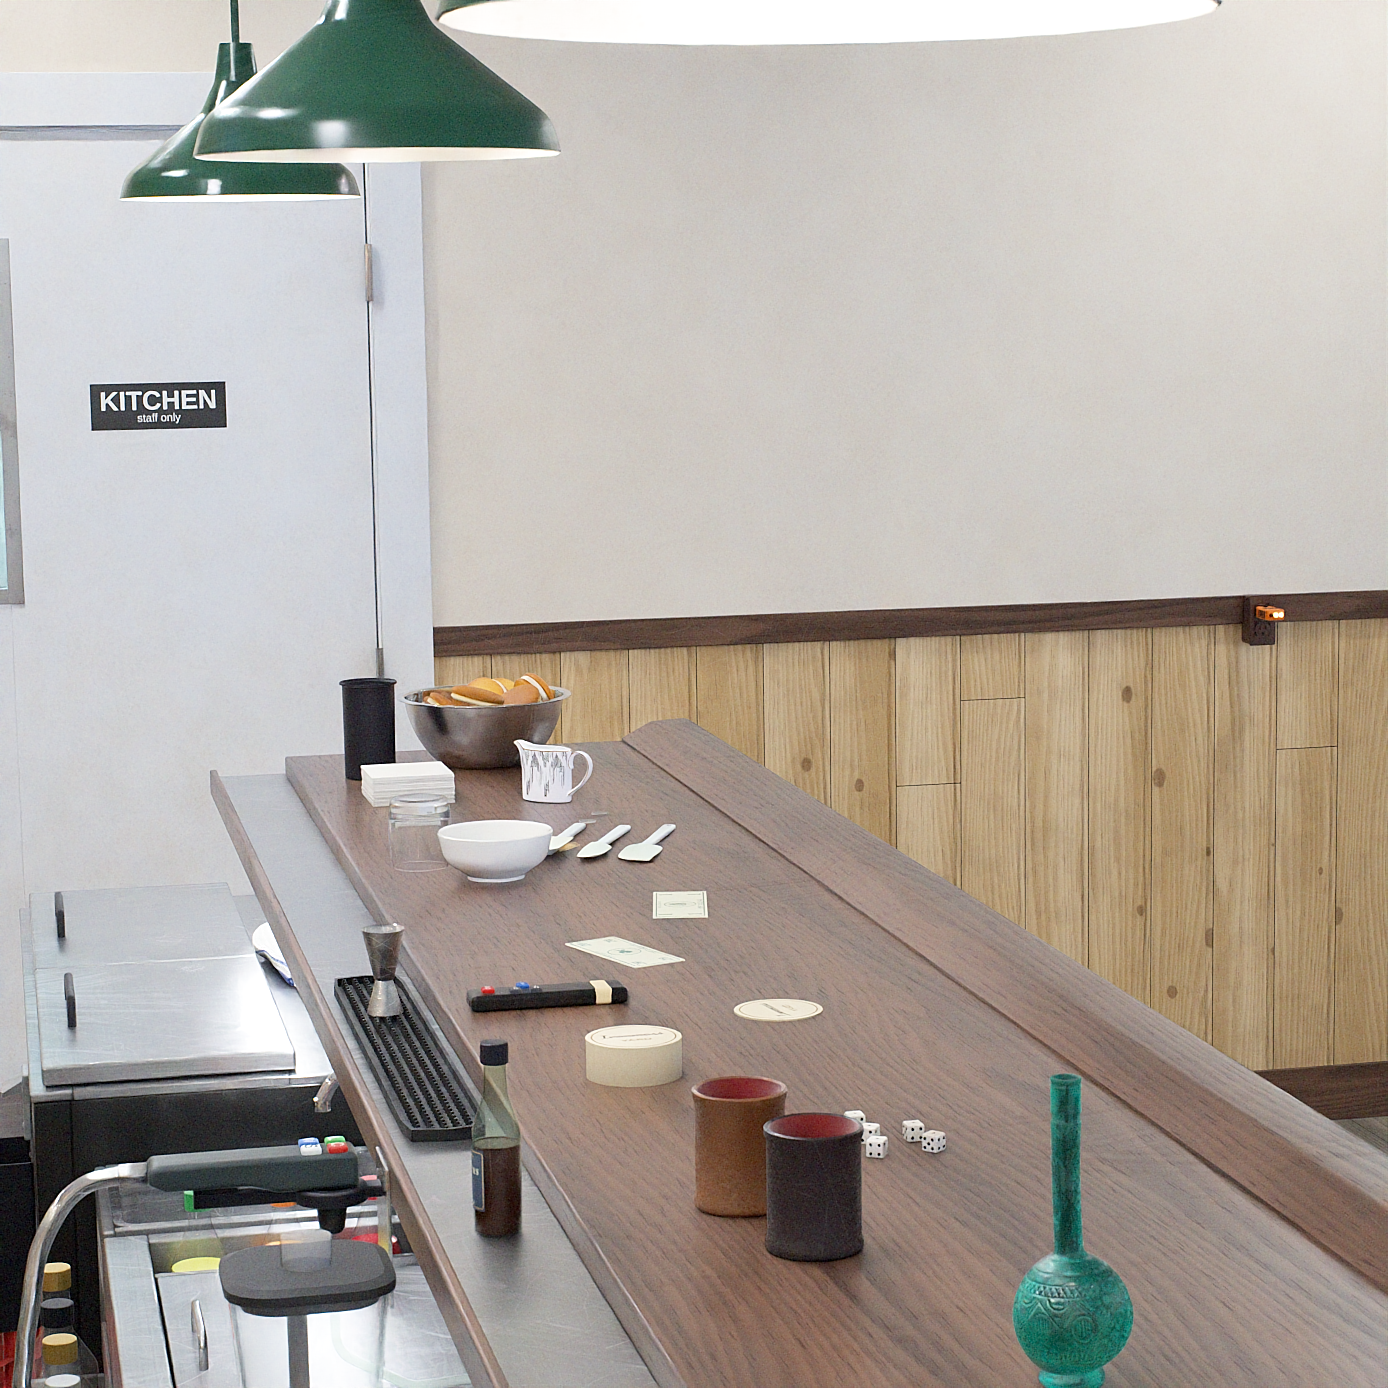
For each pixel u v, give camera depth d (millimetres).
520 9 1361
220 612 6220
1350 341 6663
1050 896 6673
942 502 6512
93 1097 3928
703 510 6404
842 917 3827
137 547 6168
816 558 6468
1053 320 6515
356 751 4904
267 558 6226
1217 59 6521
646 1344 2355
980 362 6492
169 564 6186
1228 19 6515
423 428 6239
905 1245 2543
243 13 6082
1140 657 6650
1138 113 6499
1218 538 6654
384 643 6276
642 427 6355
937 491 6507
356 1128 4006
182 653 6213
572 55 6230
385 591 6263
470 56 2697
